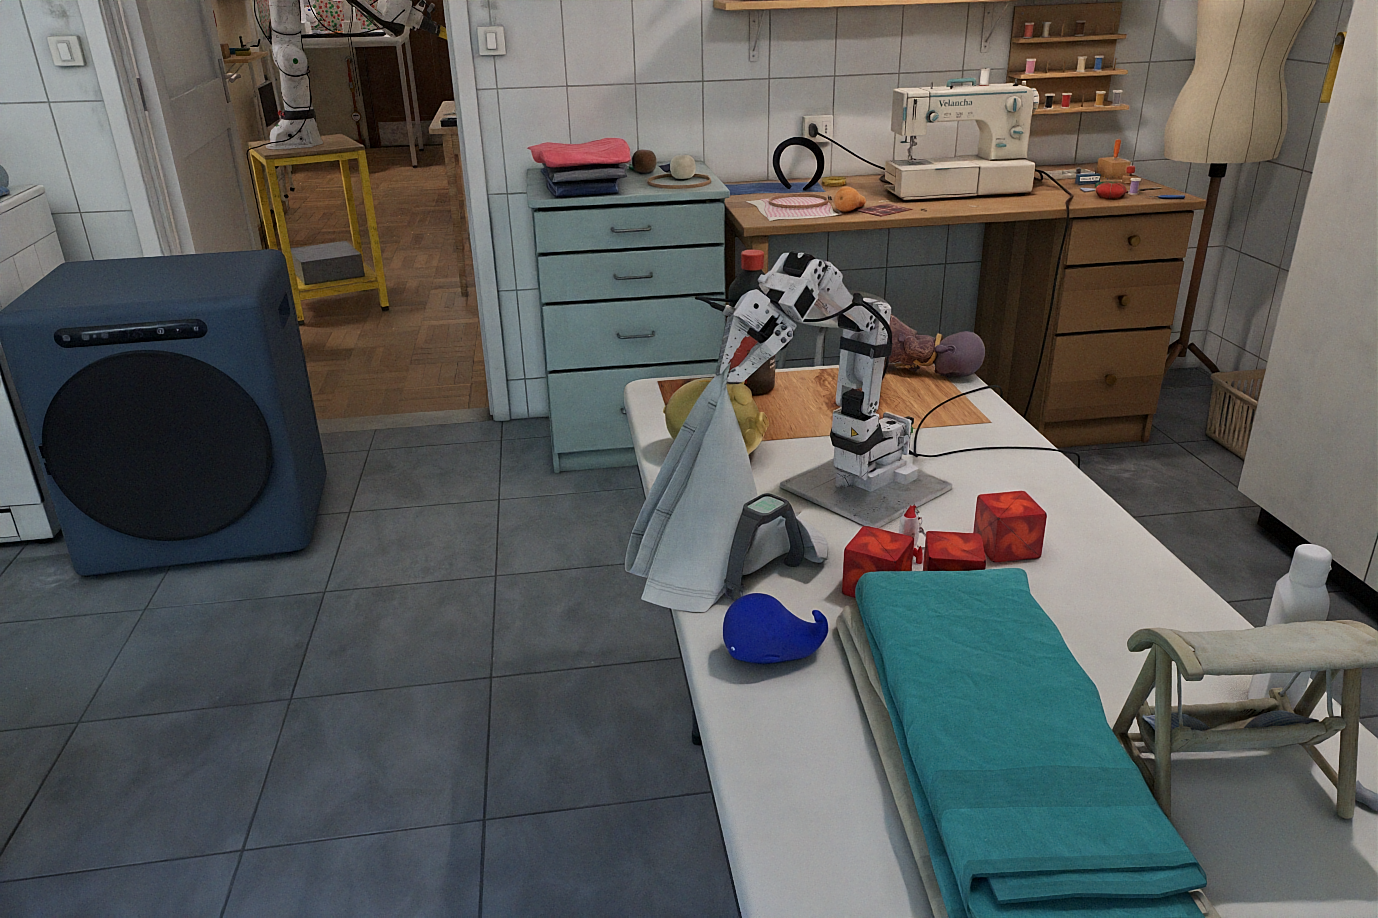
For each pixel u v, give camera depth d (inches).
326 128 336.37
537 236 110.66
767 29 122.41
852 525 52.02
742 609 41.14
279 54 164.11
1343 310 91.73
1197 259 130.72
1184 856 29.48
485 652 91.92
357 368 156.86
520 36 118.96
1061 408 123.07
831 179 127.08
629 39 120.72
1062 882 28.93
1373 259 88.06
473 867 70.29
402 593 100.79
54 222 120.41
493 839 72.46
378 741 81.80
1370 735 37.70
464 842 72.28
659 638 93.24
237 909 67.75
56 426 95.69
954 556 44.65
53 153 117.39
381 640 93.90
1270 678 37.48
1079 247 114.77
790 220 109.83
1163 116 133.66
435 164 311.73
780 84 125.23
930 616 40.12
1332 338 93.24
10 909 68.34
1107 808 31.14
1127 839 30.11
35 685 89.33
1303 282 96.21
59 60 112.84
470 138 122.32
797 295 44.54
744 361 45.02
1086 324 118.87
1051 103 125.54
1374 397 89.09
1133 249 115.79
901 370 70.92
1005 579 42.45
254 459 100.68
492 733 82.32
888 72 126.44
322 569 105.13
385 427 136.78
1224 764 36.47
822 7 114.71
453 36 117.52
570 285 113.40
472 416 139.48
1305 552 36.04
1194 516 111.13
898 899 31.54
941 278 138.66
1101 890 28.70
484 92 120.91
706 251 113.95
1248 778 35.85
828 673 41.40
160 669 90.87
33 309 92.86
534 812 74.69
